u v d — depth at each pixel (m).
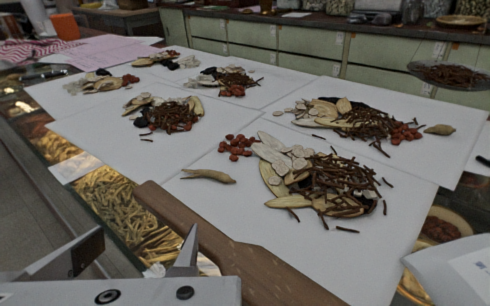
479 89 0.557
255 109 0.569
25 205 1.748
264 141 0.459
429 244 0.476
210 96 0.639
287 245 0.295
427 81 0.617
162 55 0.884
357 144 0.445
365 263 0.273
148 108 0.583
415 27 1.352
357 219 0.319
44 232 1.557
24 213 1.689
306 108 0.553
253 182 0.382
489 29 1.212
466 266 0.228
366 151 0.429
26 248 1.472
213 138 0.483
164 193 0.278
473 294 0.211
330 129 0.489
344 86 0.649
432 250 0.262
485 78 0.604
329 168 0.356
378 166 0.398
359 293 0.249
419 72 0.700
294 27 1.728
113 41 1.159
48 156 0.754
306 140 0.463
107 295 0.096
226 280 0.104
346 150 0.434
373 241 0.294
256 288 0.192
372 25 1.439
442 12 1.481
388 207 0.332
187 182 0.389
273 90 0.650
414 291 0.422
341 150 0.435
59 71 0.814
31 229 1.580
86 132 0.524
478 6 1.350
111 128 0.532
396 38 1.385
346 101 0.532
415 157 0.410
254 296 0.188
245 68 0.795
